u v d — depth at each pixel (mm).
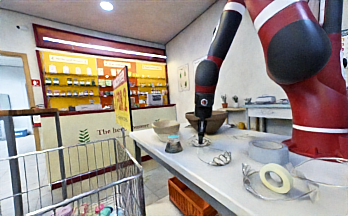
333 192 291
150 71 4390
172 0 2682
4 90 5157
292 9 330
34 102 2978
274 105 1592
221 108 2639
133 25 3430
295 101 507
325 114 437
